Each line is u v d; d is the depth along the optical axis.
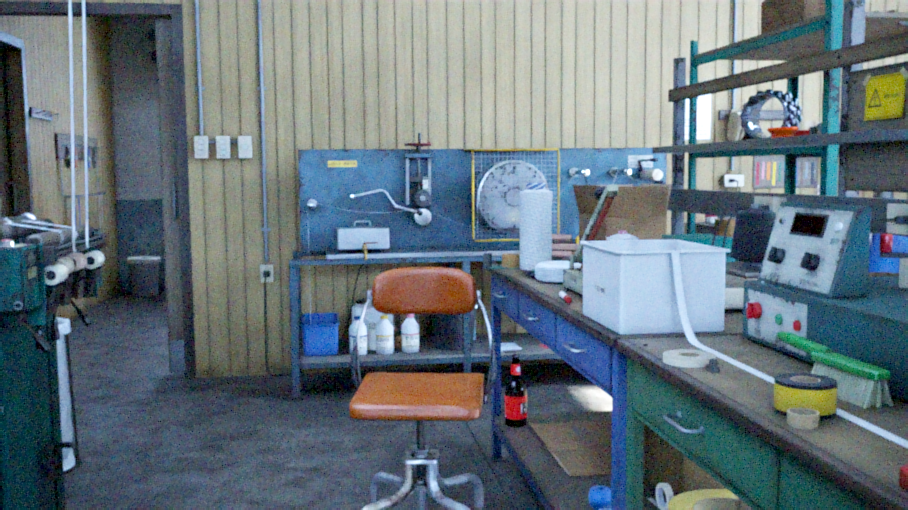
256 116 4.992
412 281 2.860
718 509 2.469
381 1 5.029
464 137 5.174
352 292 5.161
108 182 8.479
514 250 4.800
